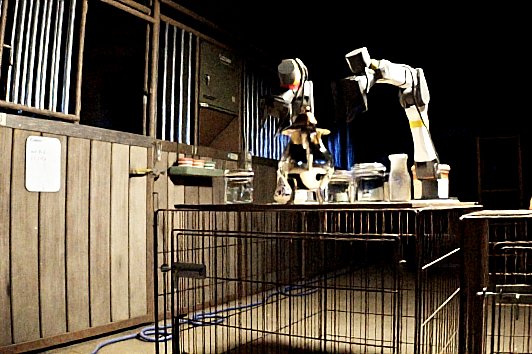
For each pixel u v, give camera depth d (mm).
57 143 2528
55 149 2515
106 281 2789
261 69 4659
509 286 979
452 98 10340
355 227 6741
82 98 5359
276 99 1554
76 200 2631
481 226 1621
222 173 3689
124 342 2687
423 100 1657
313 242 5353
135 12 3093
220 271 3908
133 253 2999
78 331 2572
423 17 7177
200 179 3739
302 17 9583
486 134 10069
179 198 3512
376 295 4186
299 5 6860
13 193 2287
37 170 2409
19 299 2272
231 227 4083
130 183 3011
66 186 2590
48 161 2472
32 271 2354
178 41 4715
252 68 4511
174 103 3890
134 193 3035
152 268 3133
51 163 2489
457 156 10348
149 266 3109
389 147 8521
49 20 2425
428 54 10999
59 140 2550
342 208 1188
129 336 2761
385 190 1449
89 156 2746
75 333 2552
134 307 2973
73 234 2600
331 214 5833
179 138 3562
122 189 2949
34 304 2346
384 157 8224
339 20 10113
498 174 9135
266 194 4613
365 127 7309
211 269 3804
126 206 2970
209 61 3898
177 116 3864
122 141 2956
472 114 10244
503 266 5731
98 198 2776
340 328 3057
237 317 3405
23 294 2295
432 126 10895
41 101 2382
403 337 2780
